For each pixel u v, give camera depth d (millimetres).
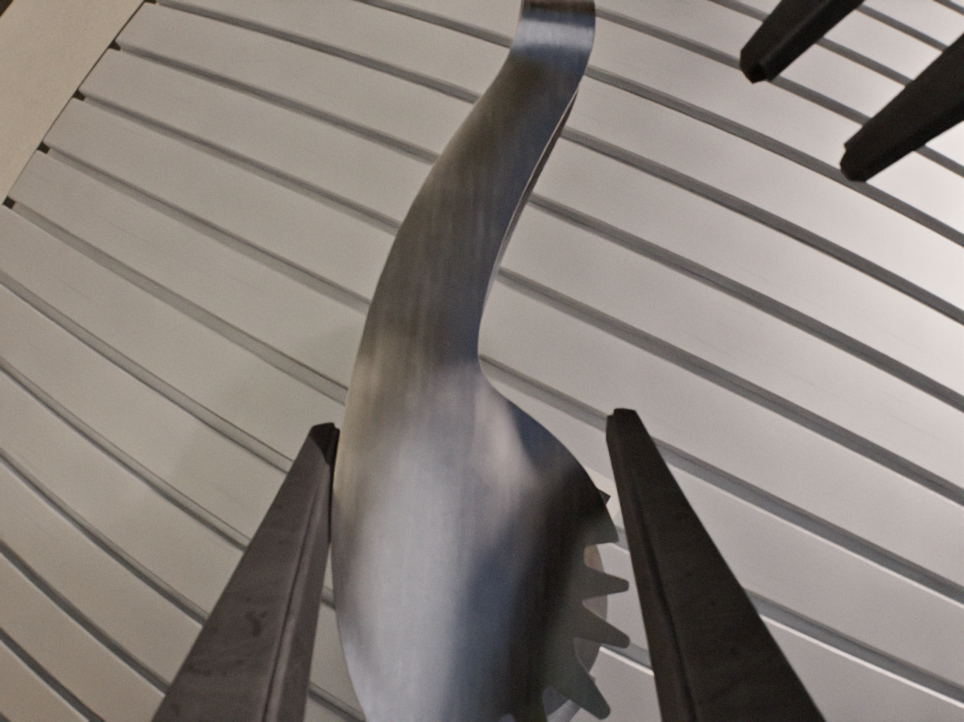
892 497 334
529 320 381
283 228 412
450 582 93
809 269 372
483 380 103
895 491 335
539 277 387
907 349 354
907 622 315
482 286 109
